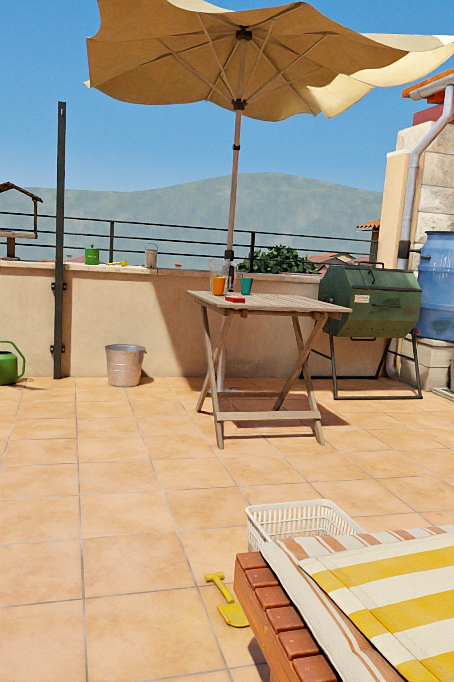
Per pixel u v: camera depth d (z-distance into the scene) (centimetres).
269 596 103.4
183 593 155.5
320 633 89.4
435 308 411.2
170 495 216.0
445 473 257.8
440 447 293.8
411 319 387.5
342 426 318.9
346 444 288.7
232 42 356.5
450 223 450.5
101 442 268.0
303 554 110.8
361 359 453.2
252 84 400.3
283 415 285.4
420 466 264.5
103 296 388.8
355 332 389.4
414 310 386.9
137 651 132.2
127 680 123.3
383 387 423.5
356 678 79.3
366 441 295.5
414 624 87.9
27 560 166.3
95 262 386.3
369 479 244.8
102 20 265.6
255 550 161.3
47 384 367.2
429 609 92.0
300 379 431.8
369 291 374.8
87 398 340.9
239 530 192.6
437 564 105.8
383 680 78.3
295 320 320.4
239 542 184.7
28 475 225.5
